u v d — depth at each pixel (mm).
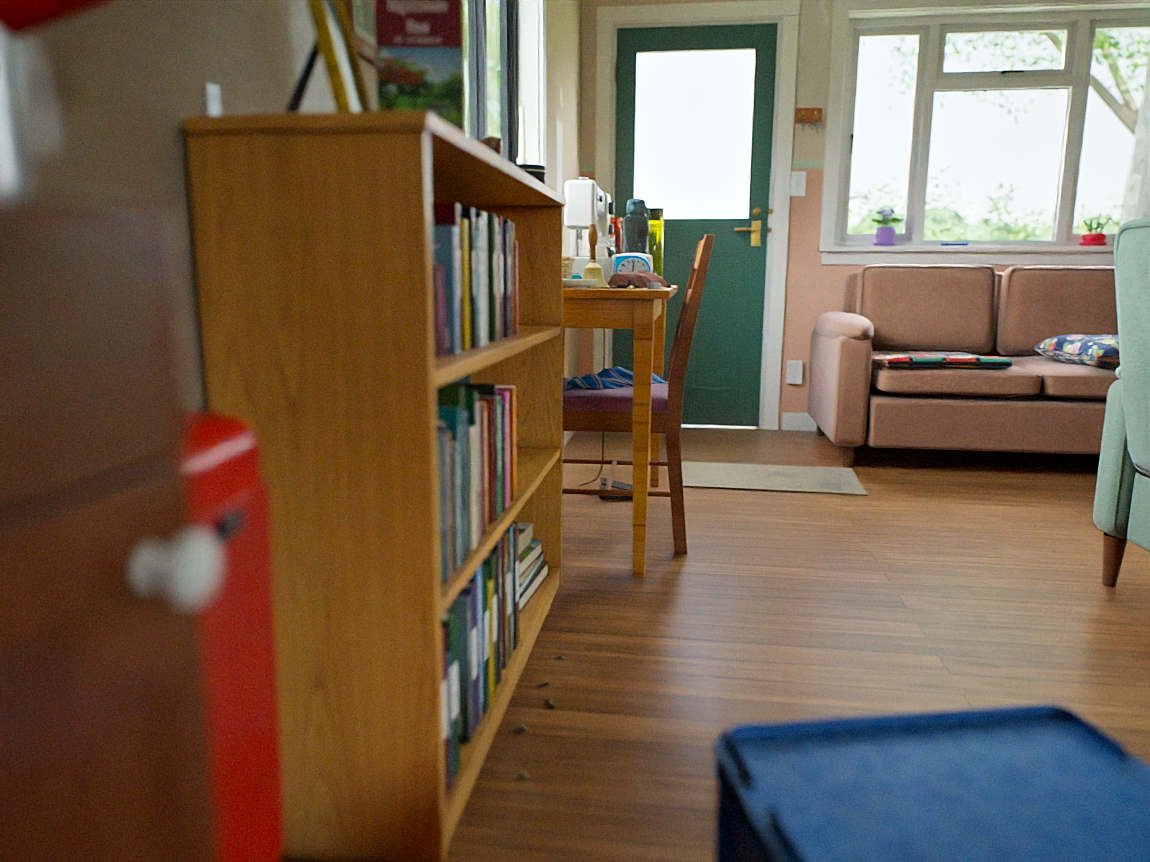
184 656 425
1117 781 774
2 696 311
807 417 4315
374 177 909
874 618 1944
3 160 585
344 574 1000
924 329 3801
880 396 3437
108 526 366
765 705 1546
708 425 4408
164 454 403
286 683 1038
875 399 3385
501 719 1492
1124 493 2078
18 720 319
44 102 744
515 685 1504
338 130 905
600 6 4108
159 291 396
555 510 1978
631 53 4129
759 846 723
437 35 1087
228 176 932
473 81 2589
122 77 844
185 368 964
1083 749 826
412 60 1093
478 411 1236
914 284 3799
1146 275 1838
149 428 391
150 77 887
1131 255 1888
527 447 1955
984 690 1607
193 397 982
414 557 984
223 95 1025
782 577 2206
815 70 4027
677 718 1499
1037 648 1791
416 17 1083
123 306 371
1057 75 3968
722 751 819
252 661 696
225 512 638
